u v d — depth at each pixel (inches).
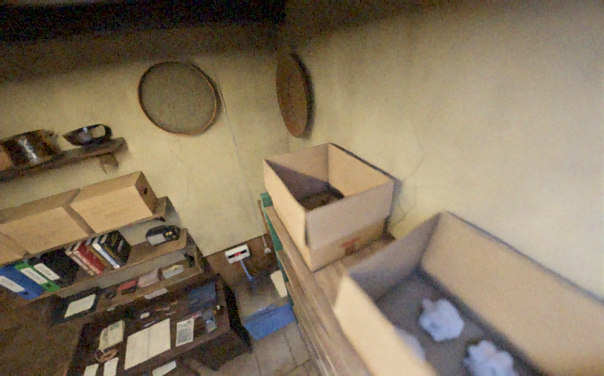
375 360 13.16
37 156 31.61
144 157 48.13
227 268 81.39
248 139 59.32
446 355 17.74
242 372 76.81
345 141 36.09
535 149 13.35
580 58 9.75
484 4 12.95
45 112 34.12
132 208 44.36
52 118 35.18
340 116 34.95
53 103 34.21
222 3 34.26
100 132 36.90
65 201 38.03
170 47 40.07
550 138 12.35
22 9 22.67
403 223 29.17
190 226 64.05
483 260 17.17
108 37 34.05
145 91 41.34
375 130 28.34
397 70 21.88
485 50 14.08
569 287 11.83
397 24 19.81
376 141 28.90
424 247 22.39
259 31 46.64
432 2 16.05
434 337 18.71
